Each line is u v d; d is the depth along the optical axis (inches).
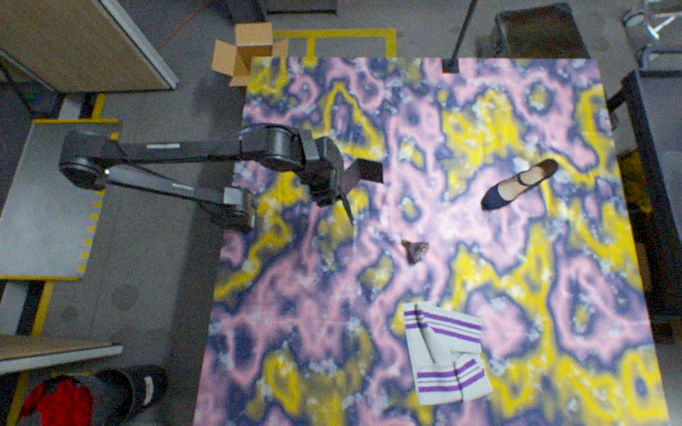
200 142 26.60
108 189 83.50
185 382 69.58
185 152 26.39
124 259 78.01
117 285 76.31
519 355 38.63
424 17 93.77
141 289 75.74
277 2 94.66
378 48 91.54
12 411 69.68
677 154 42.99
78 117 99.70
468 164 45.82
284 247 43.82
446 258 42.29
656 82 46.16
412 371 38.75
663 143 43.53
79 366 71.63
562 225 42.71
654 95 45.60
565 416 36.64
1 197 84.46
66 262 78.31
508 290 40.77
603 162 44.86
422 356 39.05
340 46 92.42
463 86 49.43
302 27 95.07
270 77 51.75
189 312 73.69
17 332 82.23
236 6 88.05
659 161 41.30
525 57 72.08
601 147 45.49
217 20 97.50
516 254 41.97
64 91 89.89
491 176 45.13
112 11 67.33
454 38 91.15
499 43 76.83
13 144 88.86
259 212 45.42
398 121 48.32
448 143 46.89
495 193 42.85
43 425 49.83
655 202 41.69
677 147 43.27
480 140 46.76
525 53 72.37
